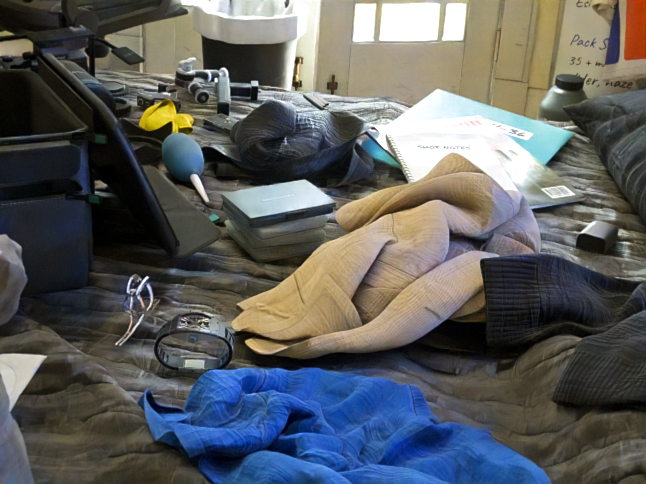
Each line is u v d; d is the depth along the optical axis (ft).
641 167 5.343
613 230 5.190
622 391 3.662
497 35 11.729
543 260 4.312
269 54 11.188
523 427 3.916
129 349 4.225
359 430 3.670
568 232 5.334
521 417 3.956
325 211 4.933
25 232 4.162
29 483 2.724
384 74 11.675
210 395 3.722
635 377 3.694
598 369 3.795
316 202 4.927
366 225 4.649
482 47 11.787
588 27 11.378
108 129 4.329
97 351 4.206
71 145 4.200
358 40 11.473
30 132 5.125
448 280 4.241
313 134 5.637
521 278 4.264
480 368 4.246
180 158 5.454
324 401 3.918
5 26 9.290
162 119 5.993
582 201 5.645
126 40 12.427
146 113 6.066
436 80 11.831
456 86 11.910
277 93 6.752
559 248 5.154
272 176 5.543
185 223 4.878
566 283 4.309
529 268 4.286
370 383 3.878
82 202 4.225
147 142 5.947
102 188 5.441
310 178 5.579
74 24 8.862
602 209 5.594
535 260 4.300
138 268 4.781
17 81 5.057
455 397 4.074
